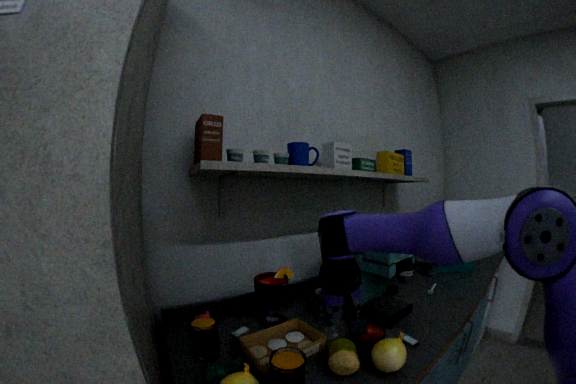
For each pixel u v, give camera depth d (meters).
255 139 0.842
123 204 0.297
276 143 0.891
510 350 1.068
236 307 0.762
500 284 1.356
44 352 0.147
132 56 0.250
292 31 0.919
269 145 0.875
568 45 0.638
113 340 0.209
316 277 0.962
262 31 0.836
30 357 0.131
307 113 0.971
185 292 0.707
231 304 0.752
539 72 0.945
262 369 0.429
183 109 0.693
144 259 0.573
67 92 0.177
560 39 0.679
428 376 0.500
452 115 1.737
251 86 0.824
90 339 0.191
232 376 0.350
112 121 0.214
